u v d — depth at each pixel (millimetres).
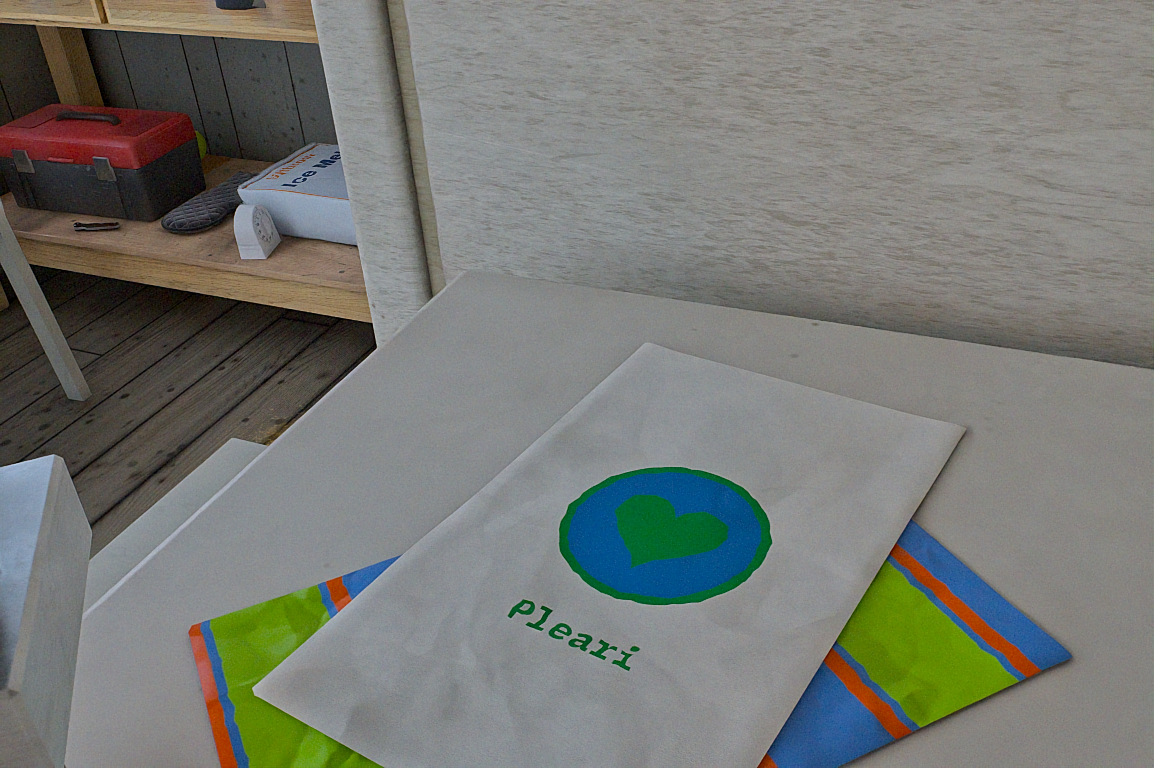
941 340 636
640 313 685
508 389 621
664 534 505
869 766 396
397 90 816
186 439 2132
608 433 577
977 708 415
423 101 801
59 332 2198
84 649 470
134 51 2735
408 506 538
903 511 507
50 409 2256
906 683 425
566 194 793
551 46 737
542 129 773
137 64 2753
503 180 809
